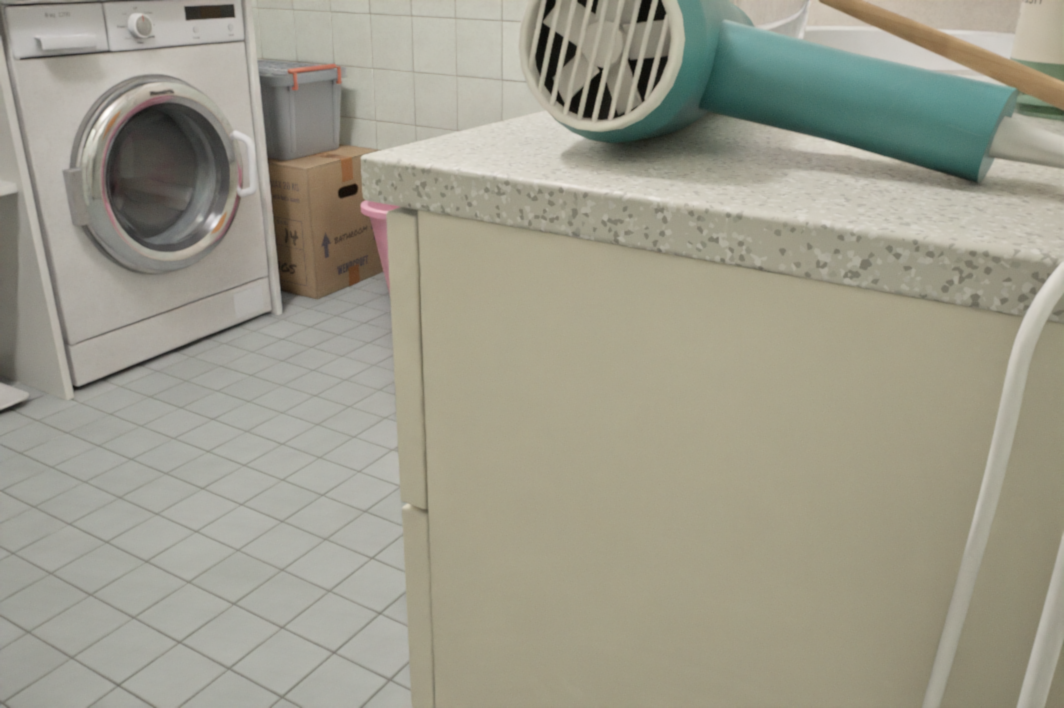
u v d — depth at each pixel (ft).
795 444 1.192
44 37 6.013
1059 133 1.647
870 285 1.062
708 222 1.138
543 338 1.346
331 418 6.592
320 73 8.611
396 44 8.819
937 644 1.183
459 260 1.378
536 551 1.497
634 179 1.260
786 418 1.187
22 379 7.039
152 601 4.709
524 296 1.338
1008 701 1.159
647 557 1.382
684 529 1.329
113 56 6.556
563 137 1.548
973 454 1.078
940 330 1.050
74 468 5.910
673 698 1.450
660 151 1.446
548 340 1.342
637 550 1.387
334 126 9.032
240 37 7.449
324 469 5.939
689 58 1.286
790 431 1.190
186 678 4.213
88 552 5.096
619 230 1.206
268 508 5.512
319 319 8.379
